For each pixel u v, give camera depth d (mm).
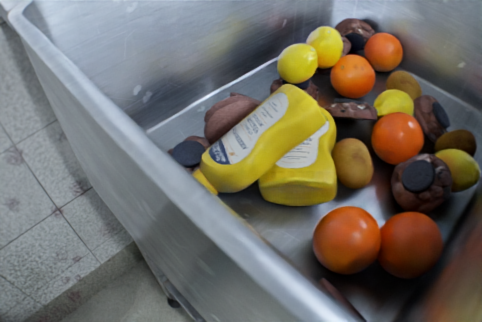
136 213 270
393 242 338
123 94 460
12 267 651
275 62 663
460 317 155
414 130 435
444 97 598
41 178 602
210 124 457
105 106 181
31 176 582
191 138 491
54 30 337
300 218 430
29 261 681
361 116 471
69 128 322
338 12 691
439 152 437
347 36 642
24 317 757
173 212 169
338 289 366
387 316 342
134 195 229
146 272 995
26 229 633
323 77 630
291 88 415
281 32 637
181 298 754
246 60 611
